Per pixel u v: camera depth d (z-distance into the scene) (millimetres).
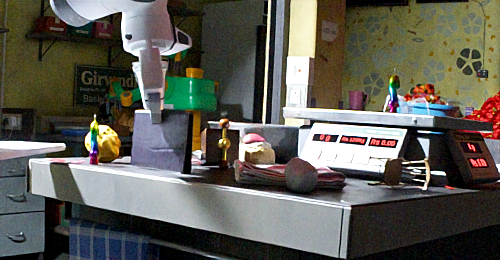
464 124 1249
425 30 5315
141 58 1123
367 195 973
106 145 1315
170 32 1208
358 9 5743
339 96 2826
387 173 1111
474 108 5082
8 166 3813
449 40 5174
